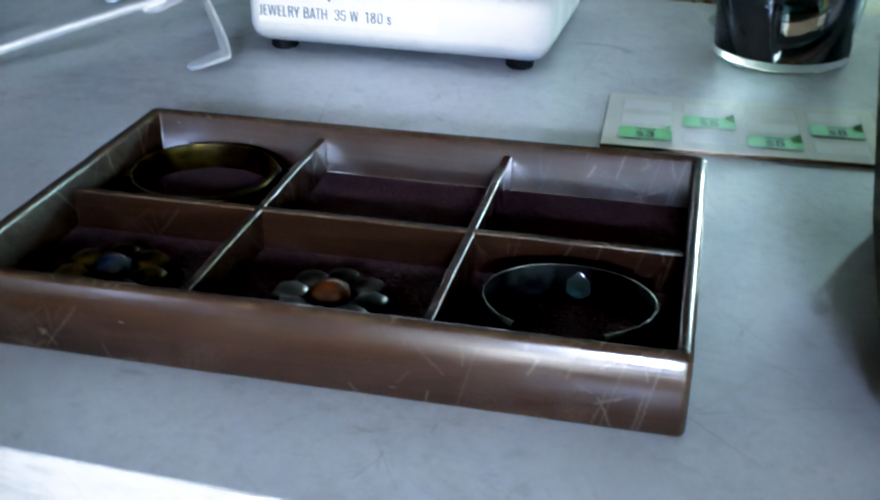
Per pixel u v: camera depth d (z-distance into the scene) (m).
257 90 0.699
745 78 0.727
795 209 0.548
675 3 0.894
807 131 0.636
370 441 0.379
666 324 0.435
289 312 0.397
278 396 0.402
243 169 0.568
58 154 0.604
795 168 0.594
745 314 0.457
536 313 0.442
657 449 0.376
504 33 0.722
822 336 0.442
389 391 0.400
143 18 0.844
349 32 0.749
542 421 0.390
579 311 0.444
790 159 0.602
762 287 0.477
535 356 0.381
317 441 0.379
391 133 0.551
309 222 0.482
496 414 0.394
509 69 0.740
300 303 0.434
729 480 0.362
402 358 0.393
